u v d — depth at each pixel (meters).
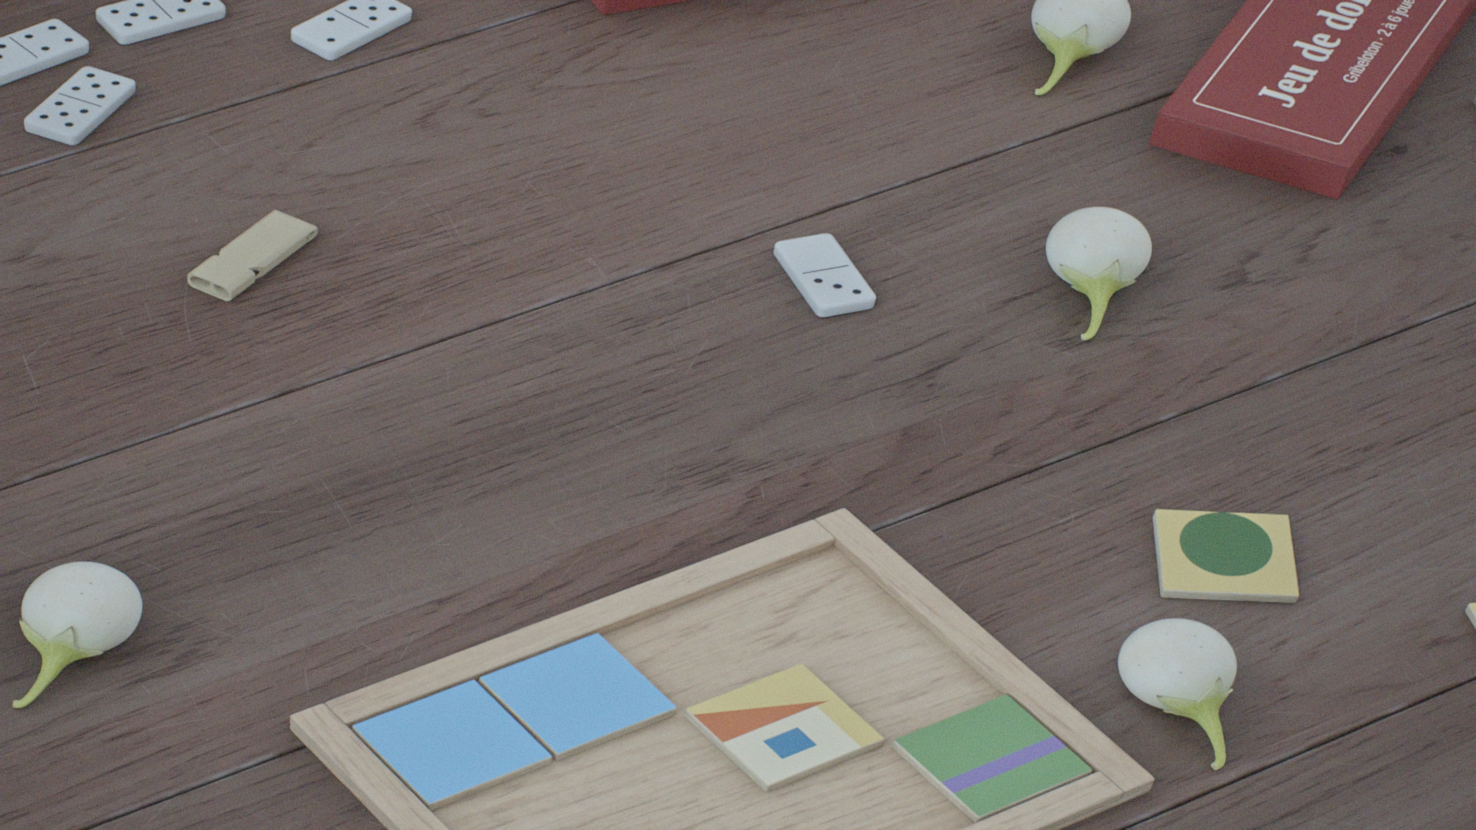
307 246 1.635
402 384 1.581
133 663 1.465
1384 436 1.601
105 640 1.446
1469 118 1.751
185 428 1.557
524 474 1.550
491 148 1.688
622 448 1.564
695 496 1.548
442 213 1.656
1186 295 1.653
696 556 1.525
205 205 1.648
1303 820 1.452
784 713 1.458
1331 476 1.582
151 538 1.510
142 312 1.599
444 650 1.480
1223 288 1.658
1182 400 1.607
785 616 1.501
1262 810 1.454
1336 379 1.623
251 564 1.505
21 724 1.439
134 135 1.679
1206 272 1.664
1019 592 1.524
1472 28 1.797
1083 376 1.613
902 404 1.593
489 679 1.459
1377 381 1.624
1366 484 1.580
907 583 1.509
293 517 1.524
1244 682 1.499
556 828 1.418
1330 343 1.638
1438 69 1.774
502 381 1.586
